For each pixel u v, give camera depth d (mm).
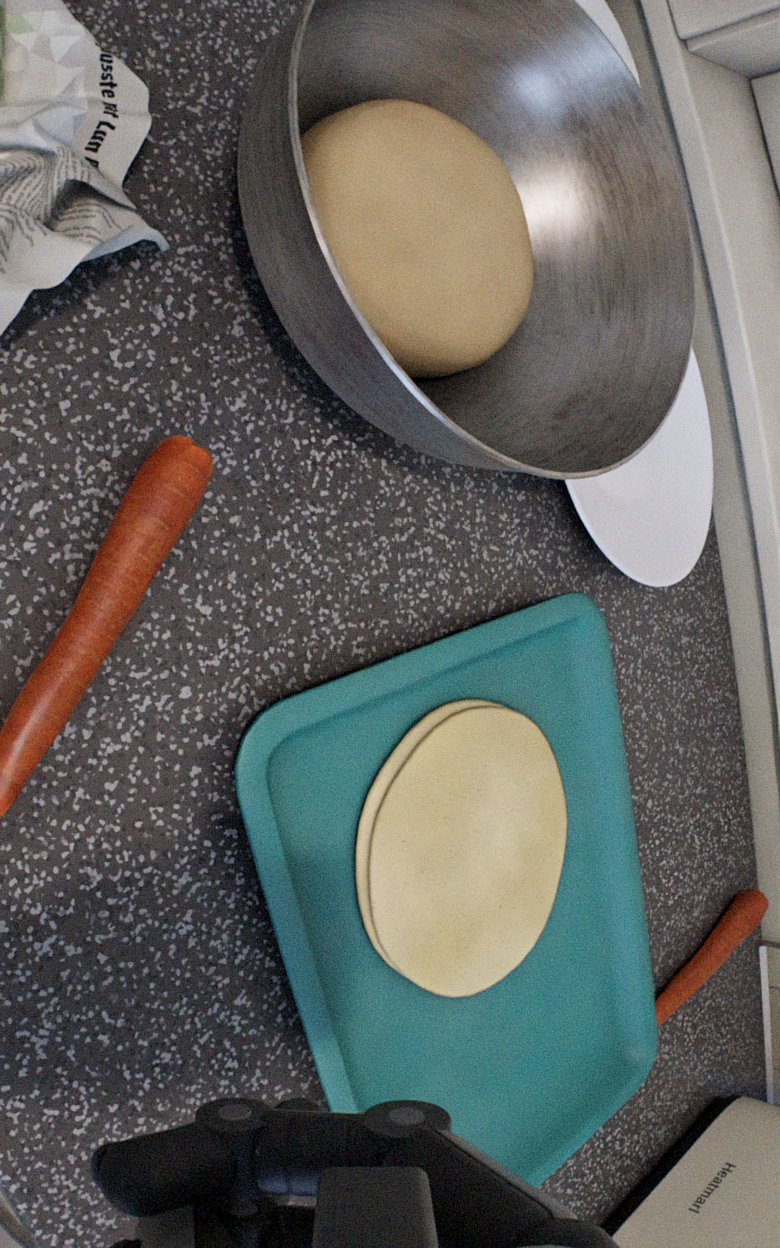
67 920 347
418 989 484
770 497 644
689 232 453
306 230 292
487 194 403
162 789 377
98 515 351
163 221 358
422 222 378
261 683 411
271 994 420
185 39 353
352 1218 97
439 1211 143
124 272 348
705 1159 671
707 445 638
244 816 387
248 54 378
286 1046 426
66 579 343
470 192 395
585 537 574
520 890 531
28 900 335
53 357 331
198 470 352
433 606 484
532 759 533
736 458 664
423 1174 110
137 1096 369
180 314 369
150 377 362
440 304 395
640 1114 661
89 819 354
